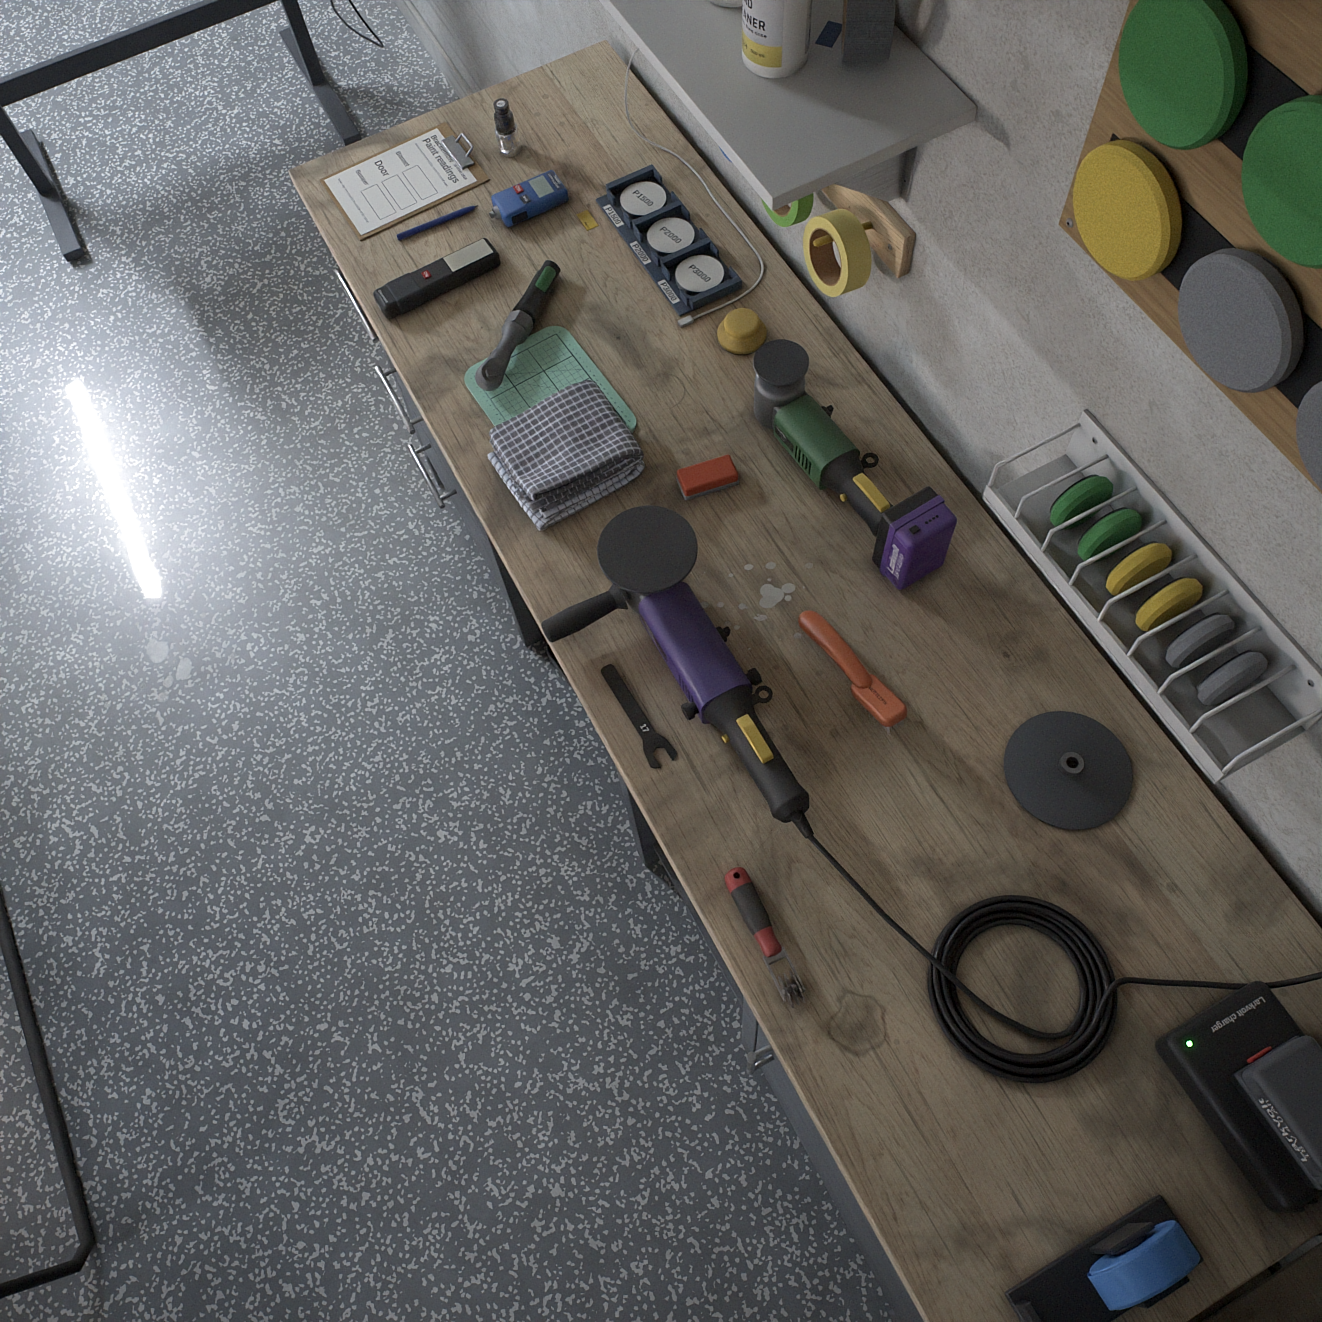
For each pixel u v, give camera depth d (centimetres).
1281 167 89.3
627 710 151.2
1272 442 107.3
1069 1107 127.3
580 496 163.2
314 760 248.9
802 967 135.7
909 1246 122.4
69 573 274.0
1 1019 228.9
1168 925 135.1
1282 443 106.2
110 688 259.8
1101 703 147.7
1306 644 117.5
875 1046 131.4
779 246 188.1
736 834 143.2
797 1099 173.0
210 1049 223.7
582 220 190.3
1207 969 132.7
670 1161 209.8
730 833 143.3
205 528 277.2
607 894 232.0
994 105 123.3
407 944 230.2
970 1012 132.3
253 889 237.2
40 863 242.7
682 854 142.6
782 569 159.2
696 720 150.2
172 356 301.6
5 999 230.6
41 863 242.7
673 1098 214.5
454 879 235.4
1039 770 143.2
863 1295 198.6
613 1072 217.1
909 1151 126.4
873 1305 197.9
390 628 261.9
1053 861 139.2
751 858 141.8
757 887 140.2
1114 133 107.6
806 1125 178.5
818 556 159.8
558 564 161.9
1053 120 116.1
